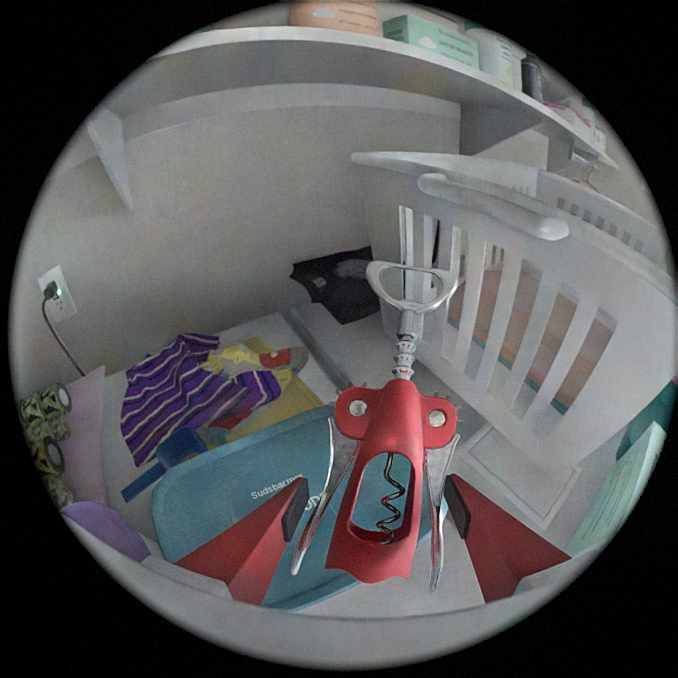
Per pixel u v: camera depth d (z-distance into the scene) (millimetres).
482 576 54
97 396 370
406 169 276
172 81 214
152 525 238
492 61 348
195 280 577
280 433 189
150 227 463
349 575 116
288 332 509
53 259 354
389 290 435
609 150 793
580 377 360
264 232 606
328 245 707
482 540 61
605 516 167
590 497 239
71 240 367
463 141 677
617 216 433
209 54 164
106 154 227
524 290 566
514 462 306
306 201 614
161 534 122
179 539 124
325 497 98
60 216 326
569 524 221
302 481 108
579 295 593
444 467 101
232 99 390
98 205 372
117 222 416
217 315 650
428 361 430
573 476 271
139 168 386
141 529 230
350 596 202
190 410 336
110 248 432
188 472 161
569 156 595
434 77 332
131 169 378
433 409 111
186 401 362
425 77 342
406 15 245
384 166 301
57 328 419
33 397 285
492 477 295
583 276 173
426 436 106
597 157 708
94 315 471
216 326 663
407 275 479
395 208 335
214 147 447
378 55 238
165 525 129
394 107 548
